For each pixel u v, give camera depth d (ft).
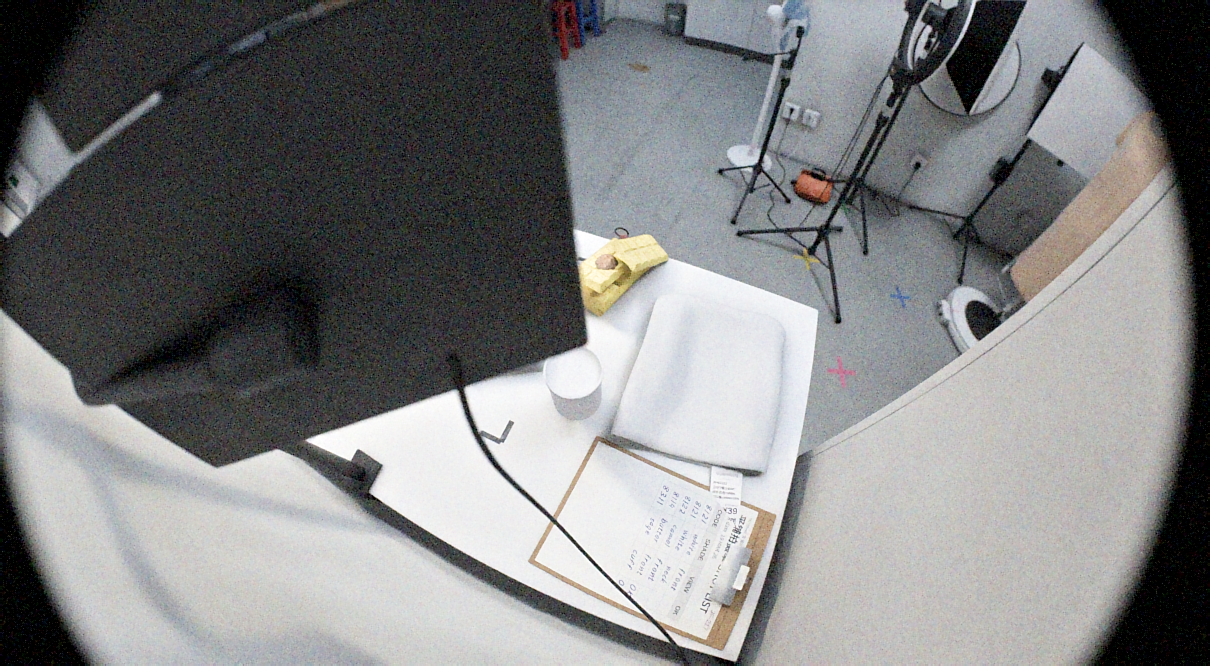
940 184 5.751
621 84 8.708
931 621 0.662
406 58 0.283
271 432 0.561
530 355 0.668
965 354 0.983
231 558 0.588
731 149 7.102
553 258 0.529
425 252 0.446
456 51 0.296
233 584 0.509
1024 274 3.586
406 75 0.294
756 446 1.889
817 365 4.749
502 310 0.566
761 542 1.700
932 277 5.513
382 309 0.481
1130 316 0.360
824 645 1.056
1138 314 0.338
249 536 0.747
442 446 2.009
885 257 5.732
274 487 1.264
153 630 0.249
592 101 8.231
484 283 0.517
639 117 7.814
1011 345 0.761
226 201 0.292
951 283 5.447
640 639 1.905
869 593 0.989
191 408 0.445
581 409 1.769
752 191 6.205
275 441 0.582
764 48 9.400
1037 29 2.656
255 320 0.354
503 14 0.285
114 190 0.211
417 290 0.482
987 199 4.847
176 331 0.353
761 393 1.966
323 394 0.548
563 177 0.442
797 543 1.709
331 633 0.593
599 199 6.398
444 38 0.283
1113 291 0.415
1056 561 0.389
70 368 0.280
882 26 4.234
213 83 0.213
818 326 5.055
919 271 5.580
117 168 0.202
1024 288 3.609
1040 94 3.327
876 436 1.407
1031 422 0.613
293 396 0.524
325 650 0.520
